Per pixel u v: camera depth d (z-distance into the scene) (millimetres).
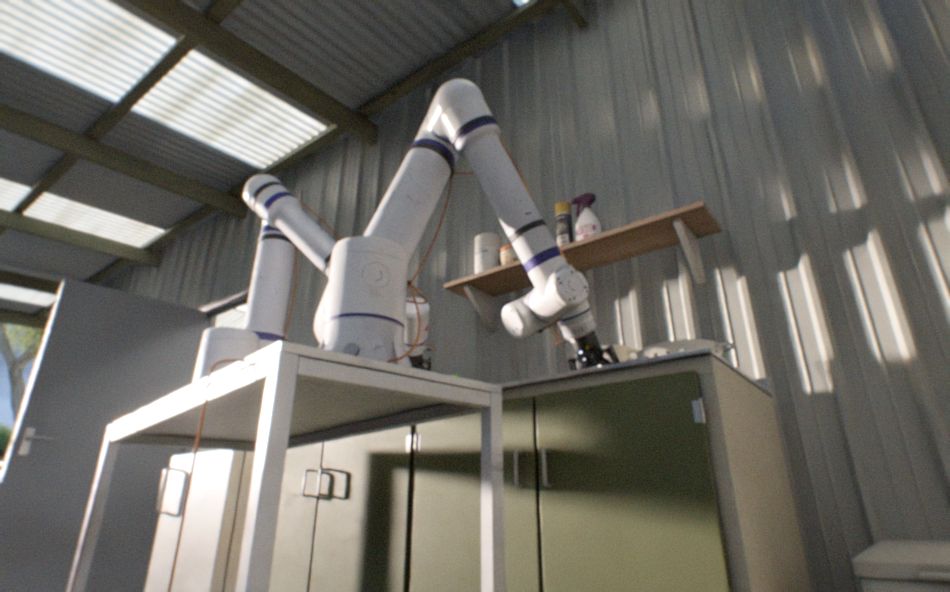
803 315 1685
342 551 1598
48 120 3384
